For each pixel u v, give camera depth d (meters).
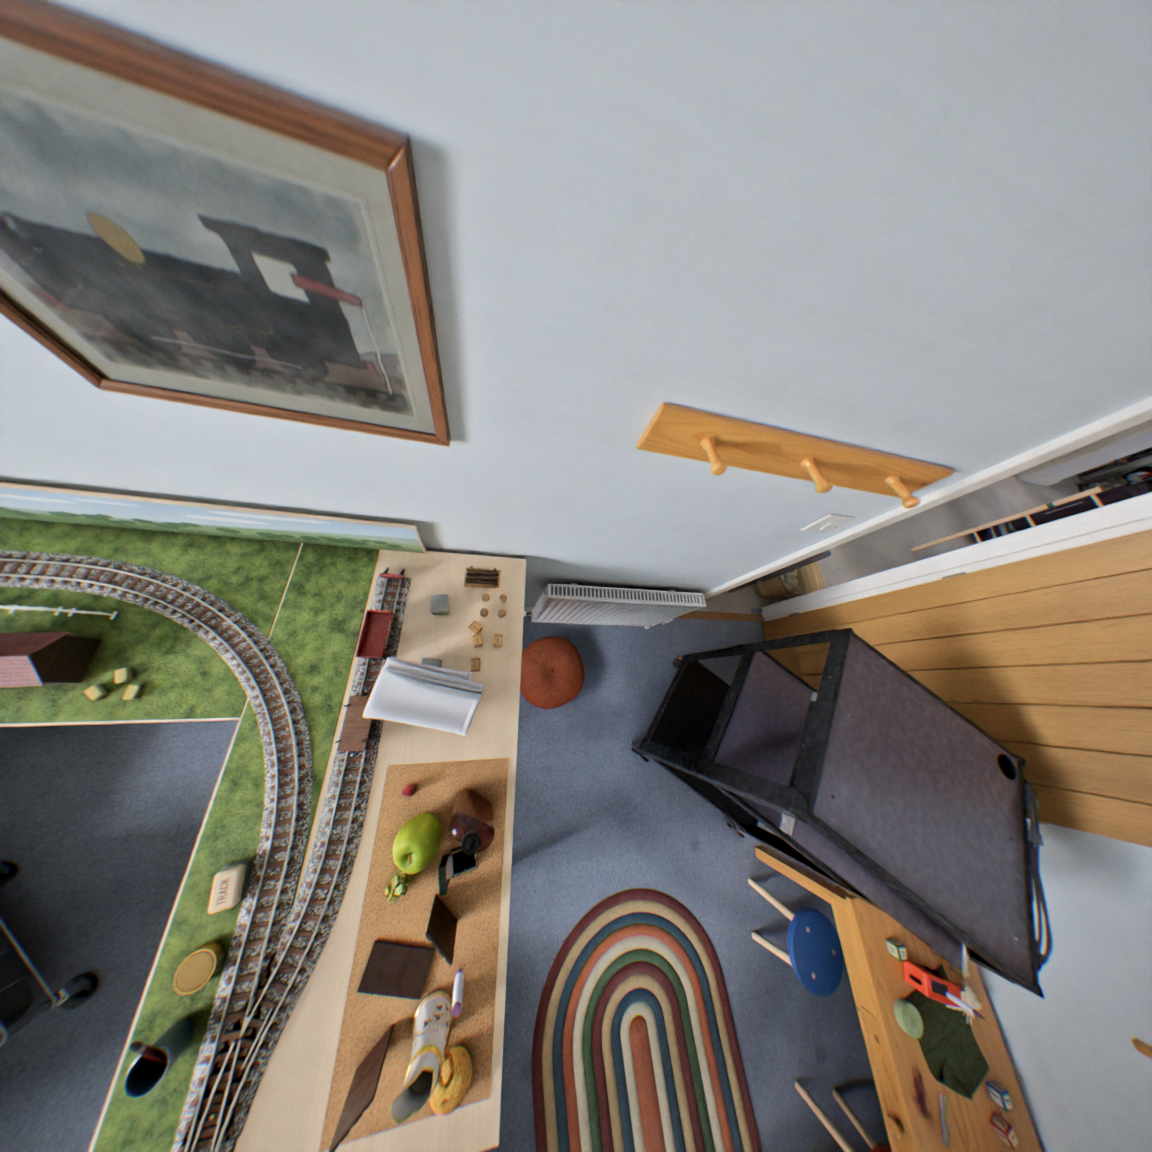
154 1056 0.486
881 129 0.249
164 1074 0.482
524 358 0.417
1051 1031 1.071
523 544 0.959
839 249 0.317
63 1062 0.936
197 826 1.181
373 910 0.641
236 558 0.810
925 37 0.214
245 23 0.205
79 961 1.007
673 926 1.434
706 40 0.213
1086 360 0.431
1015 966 0.733
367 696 0.738
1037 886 0.808
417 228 0.285
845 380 0.454
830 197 0.283
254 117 0.228
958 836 0.821
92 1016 0.977
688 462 0.616
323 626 0.804
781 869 1.498
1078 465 3.890
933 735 0.922
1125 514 0.968
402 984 0.610
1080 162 0.266
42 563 0.706
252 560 0.818
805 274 0.336
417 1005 0.609
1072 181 0.276
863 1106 1.373
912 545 3.000
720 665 2.001
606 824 1.521
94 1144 0.475
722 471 0.504
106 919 1.050
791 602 2.033
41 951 0.996
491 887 0.701
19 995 0.881
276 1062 0.544
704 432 0.523
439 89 0.229
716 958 1.431
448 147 0.254
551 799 1.502
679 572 1.214
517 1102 1.131
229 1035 0.539
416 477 0.649
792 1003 1.446
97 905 1.056
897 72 0.226
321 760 0.707
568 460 0.606
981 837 0.837
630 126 0.246
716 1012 1.362
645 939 1.392
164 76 0.212
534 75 0.225
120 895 1.076
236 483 0.660
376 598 0.857
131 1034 0.518
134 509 0.695
